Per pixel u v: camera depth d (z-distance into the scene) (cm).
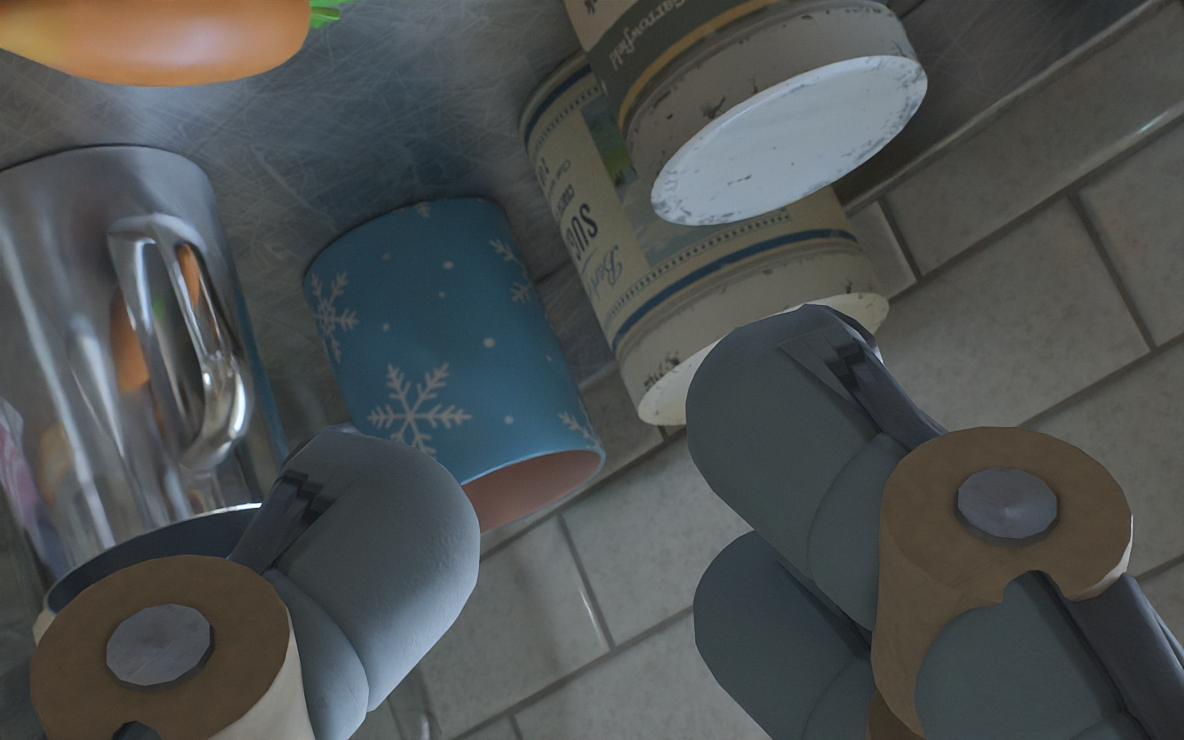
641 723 83.9
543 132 67.5
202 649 10.1
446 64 63.2
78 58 46.3
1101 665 8.6
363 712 11.0
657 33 49.7
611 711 85.0
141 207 58.7
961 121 72.8
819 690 11.3
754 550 12.0
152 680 10.0
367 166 68.0
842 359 10.6
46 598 56.8
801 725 11.4
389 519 11.1
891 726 10.8
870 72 49.3
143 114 58.3
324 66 60.0
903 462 9.8
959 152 74.5
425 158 69.3
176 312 57.8
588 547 85.9
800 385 10.4
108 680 10.1
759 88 48.1
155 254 58.2
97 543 54.9
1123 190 70.2
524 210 77.7
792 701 11.4
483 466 68.9
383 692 11.1
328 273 73.0
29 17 45.0
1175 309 68.9
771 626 11.6
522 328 72.0
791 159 53.1
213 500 55.6
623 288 64.9
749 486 10.5
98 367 56.1
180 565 10.7
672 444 83.2
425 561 11.2
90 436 55.6
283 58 51.6
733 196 54.0
